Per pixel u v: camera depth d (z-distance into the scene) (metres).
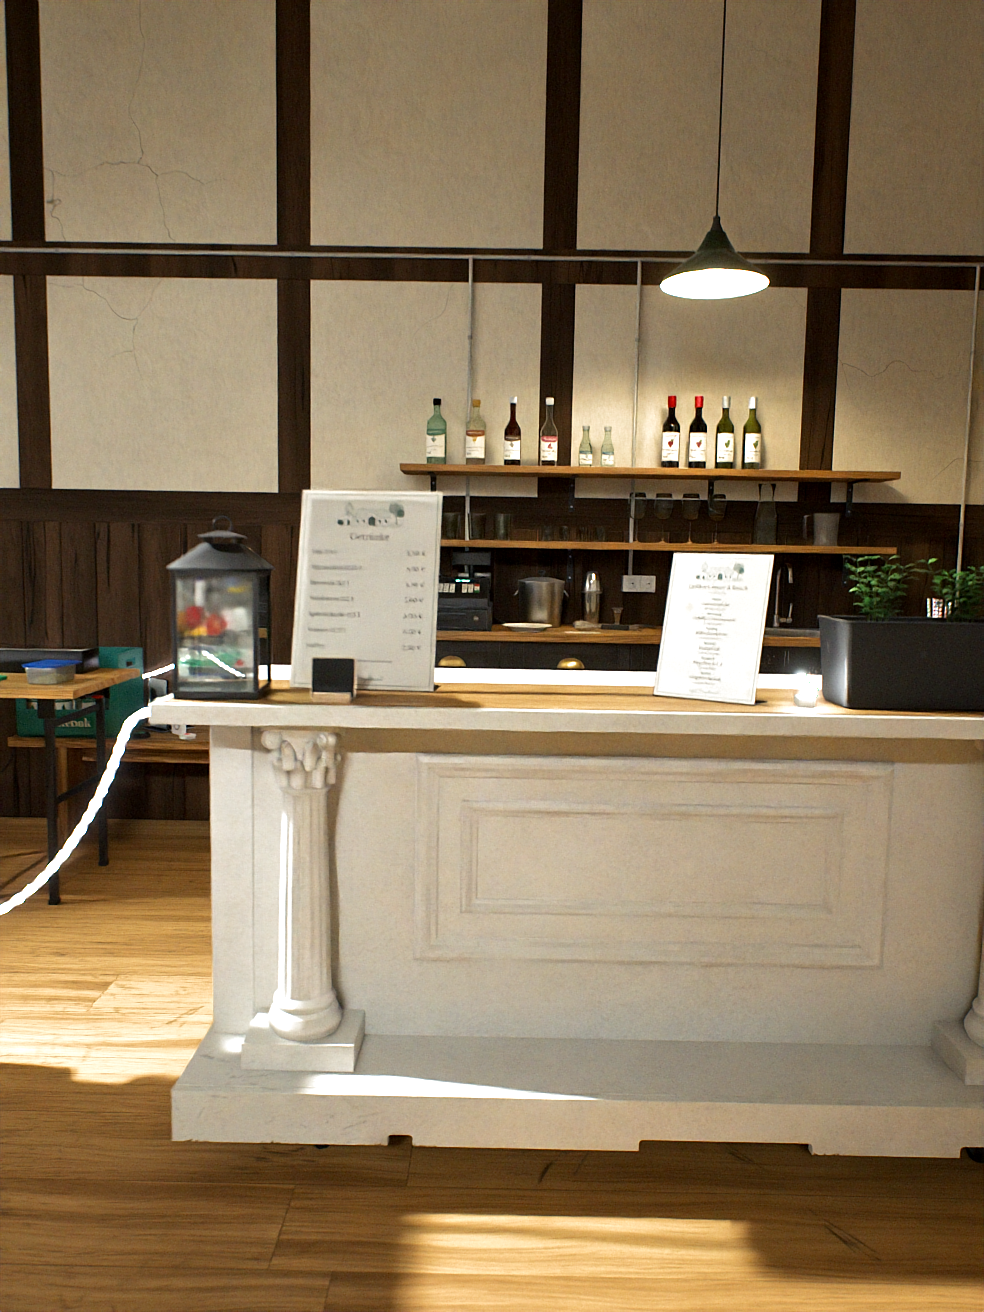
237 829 2.049
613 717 1.854
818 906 2.064
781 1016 2.093
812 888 2.064
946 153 4.128
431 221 4.173
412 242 4.182
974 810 2.045
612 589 4.326
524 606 4.099
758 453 4.103
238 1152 2.020
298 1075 1.935
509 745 2.039
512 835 2.058
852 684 1.918
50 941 3.070
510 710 1.856
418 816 2.039
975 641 1.905
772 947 2.070
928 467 4.259
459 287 4.199
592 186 4.153
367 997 2.097
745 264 3.181
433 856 2.056
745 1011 2.093
